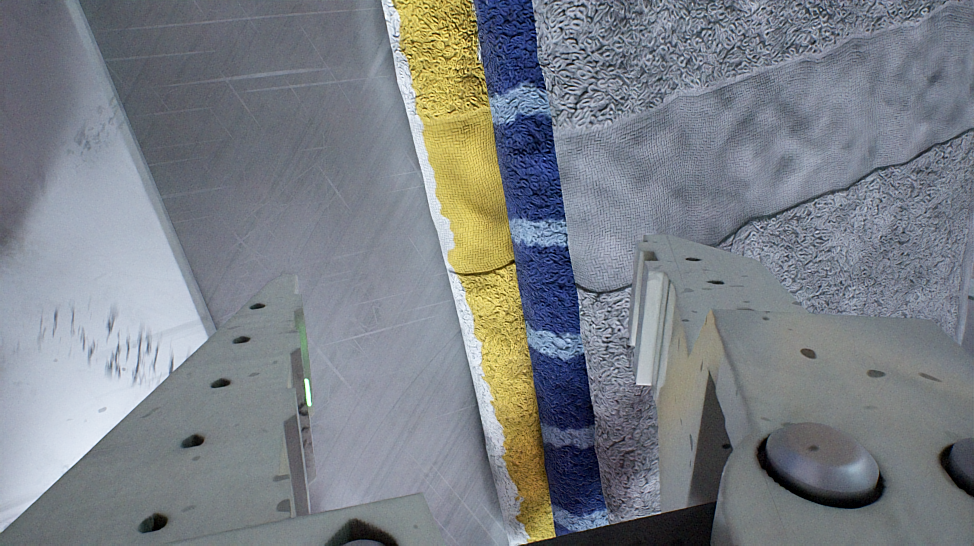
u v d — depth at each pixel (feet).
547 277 0.566
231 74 0.520
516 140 0.526
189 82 0.510
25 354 0.486
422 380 0.683
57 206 0.465
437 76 0.526
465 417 0.721
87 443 0.524
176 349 0.530
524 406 0.653
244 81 0.526
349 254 0.607
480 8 0.497
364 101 0.569
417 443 0.706
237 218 0.556
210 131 0.527
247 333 0.253
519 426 0.663
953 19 0.608
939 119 0.645
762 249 0.603
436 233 0.637
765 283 0.288
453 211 0.569
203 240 0.551
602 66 0.453
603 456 0.603
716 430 0.184
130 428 0.192
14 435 0.501
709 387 0.178
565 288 0.568
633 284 0.353
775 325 0.171
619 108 0.469
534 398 0.657
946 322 0.771
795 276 0.634
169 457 0.178
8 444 0.501
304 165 0.565
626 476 0.605
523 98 0.506
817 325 0.171
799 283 0.639
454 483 0.744
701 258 0.322
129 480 0.169
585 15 0.438
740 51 0.521
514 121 0.519
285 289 0.296
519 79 0.500
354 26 0.547
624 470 0.602
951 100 0.644
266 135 0.545
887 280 0.694
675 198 0.527
